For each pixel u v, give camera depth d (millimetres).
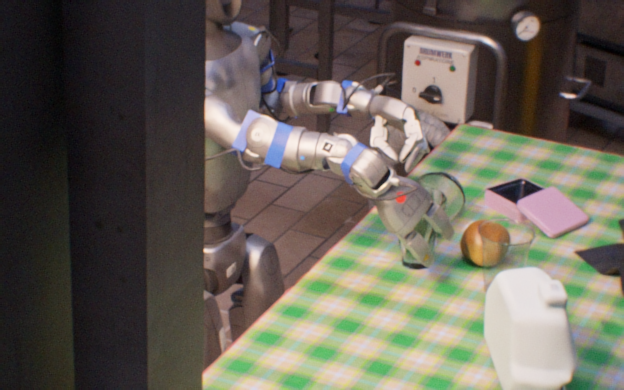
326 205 4785
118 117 1338
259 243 3001
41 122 1353
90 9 1309
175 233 1420
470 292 2631
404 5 3662
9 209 1344
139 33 1295
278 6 5655
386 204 2518
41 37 1317
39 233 1399
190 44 1366
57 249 1434
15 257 1374
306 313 2553
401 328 2518
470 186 3006
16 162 1334
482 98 3634
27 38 1299
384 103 2893
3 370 1406
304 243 4555
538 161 3120
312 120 5378
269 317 2538
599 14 5070
